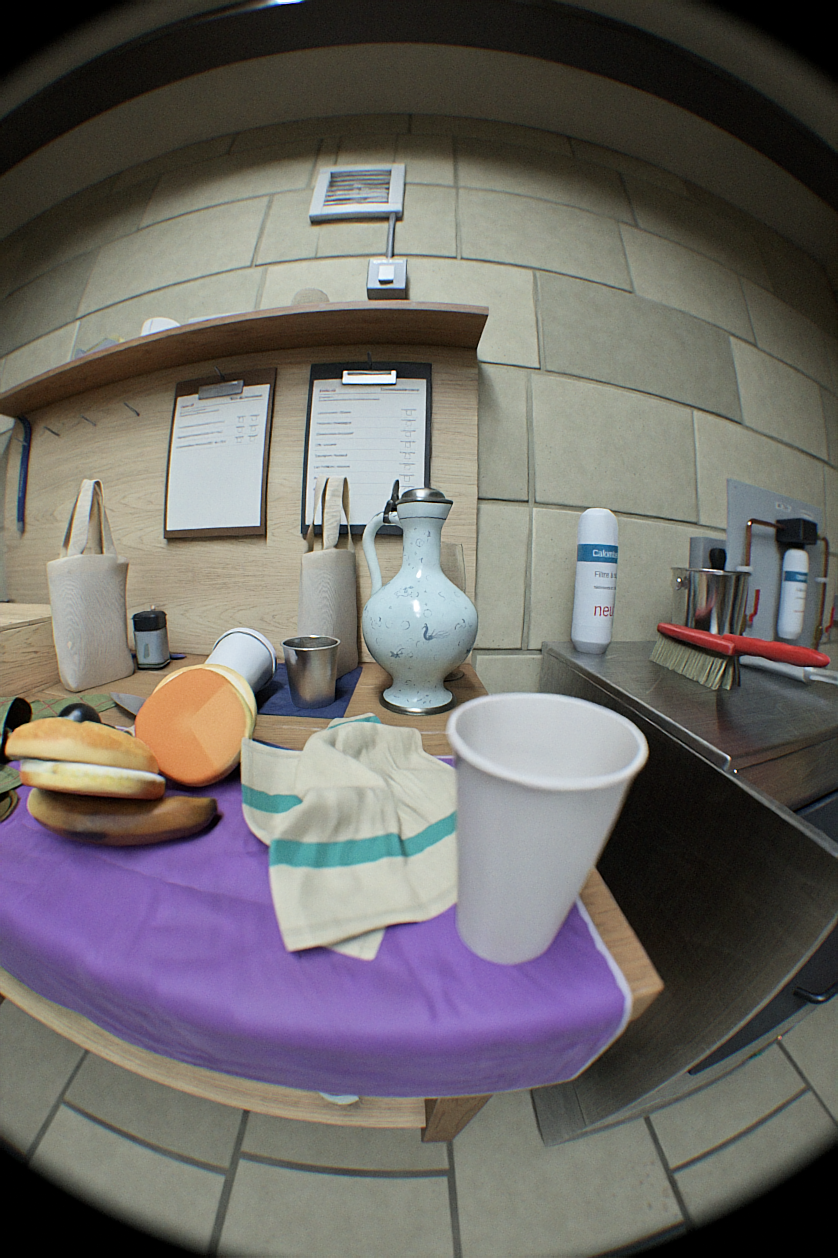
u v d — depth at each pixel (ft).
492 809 0.355
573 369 2.006
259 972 0.354
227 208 1.674
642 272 1.868
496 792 0.348
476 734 0.525
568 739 0.523
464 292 1.905
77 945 0.283
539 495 2.127
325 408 1.899
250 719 0.884
